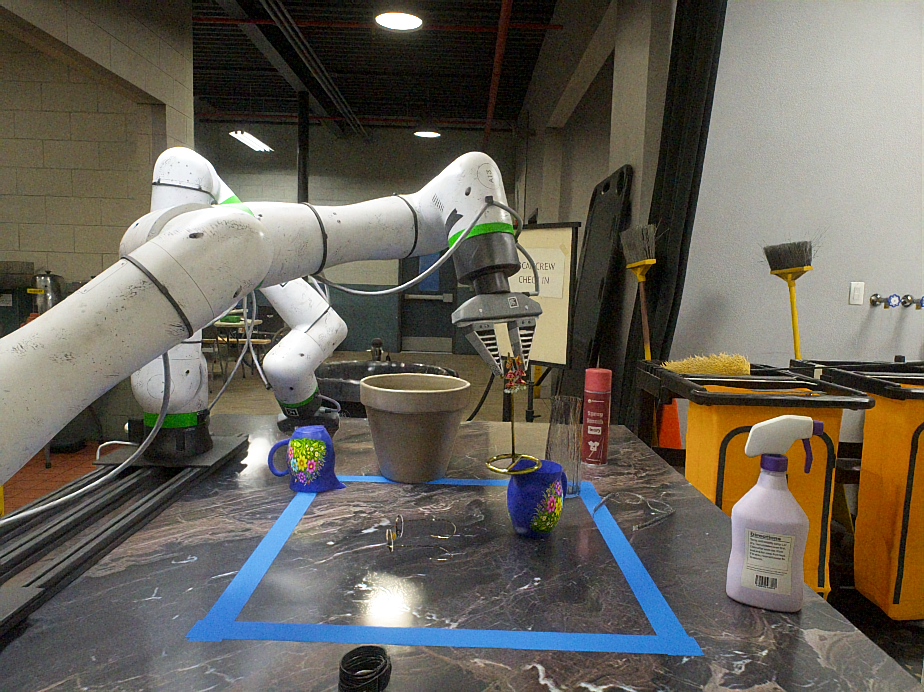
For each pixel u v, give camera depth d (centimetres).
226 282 68.7
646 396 260.7
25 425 58.3
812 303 330.7
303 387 149.5
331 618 84.2
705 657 77.9
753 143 322.6
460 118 1116.4
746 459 200.9
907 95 320.4
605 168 724.6
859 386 237.3
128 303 63.1
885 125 321.8
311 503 126.7
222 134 1118.2
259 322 804.1
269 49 687.4
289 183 1126.9
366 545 107.5
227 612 84.8
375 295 94.4
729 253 328.1
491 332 97.5
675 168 276.4
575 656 77.3
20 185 475.4
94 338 61.5
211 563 99.1
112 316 62.4
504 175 1126.4
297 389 148.7
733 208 325.8
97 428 494.0
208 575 95.1
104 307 62.3
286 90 981.5
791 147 322.8
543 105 729.1
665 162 297.9
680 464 258.8
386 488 137.2
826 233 327.2
